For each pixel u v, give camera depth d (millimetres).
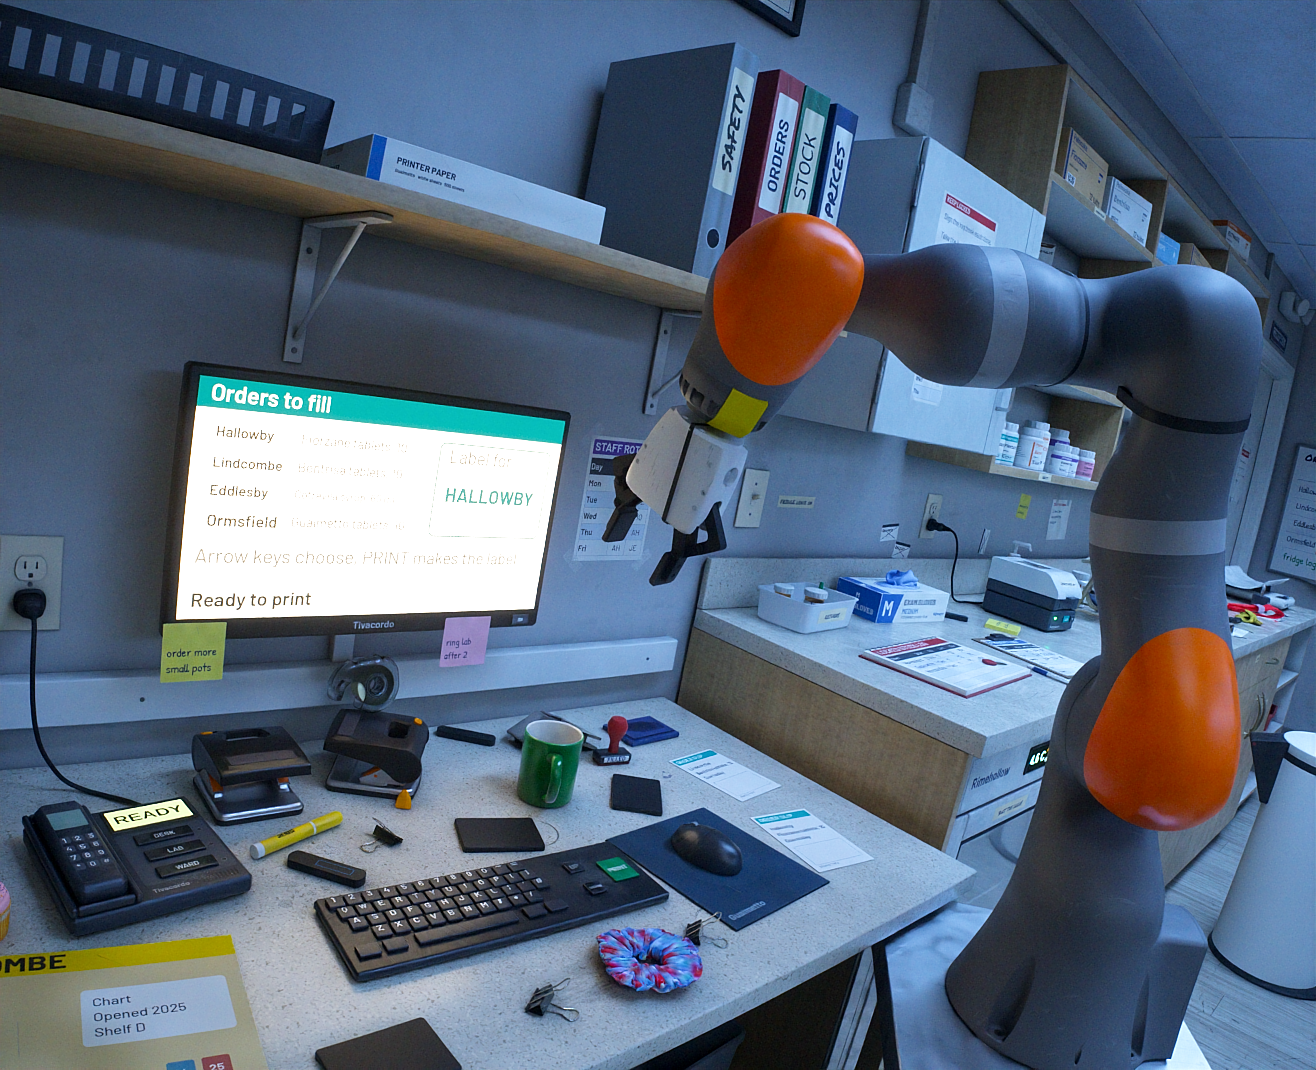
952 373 792
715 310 779
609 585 1501
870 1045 1239
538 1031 726
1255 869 2236
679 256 1131
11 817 836
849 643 1588
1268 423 4618
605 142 1232
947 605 2129
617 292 1311
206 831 871
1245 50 2076
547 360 1313
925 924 1091
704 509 845
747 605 1721
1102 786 825
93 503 942
